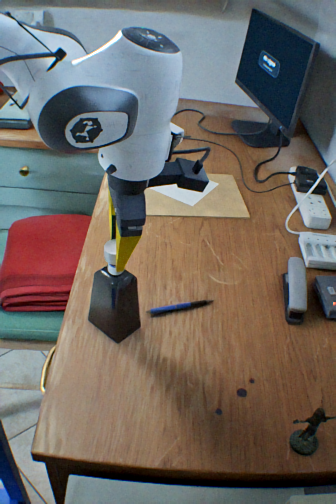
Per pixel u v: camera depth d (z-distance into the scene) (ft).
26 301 3.849
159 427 2.306
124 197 2.078
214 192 4.148
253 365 2.683
